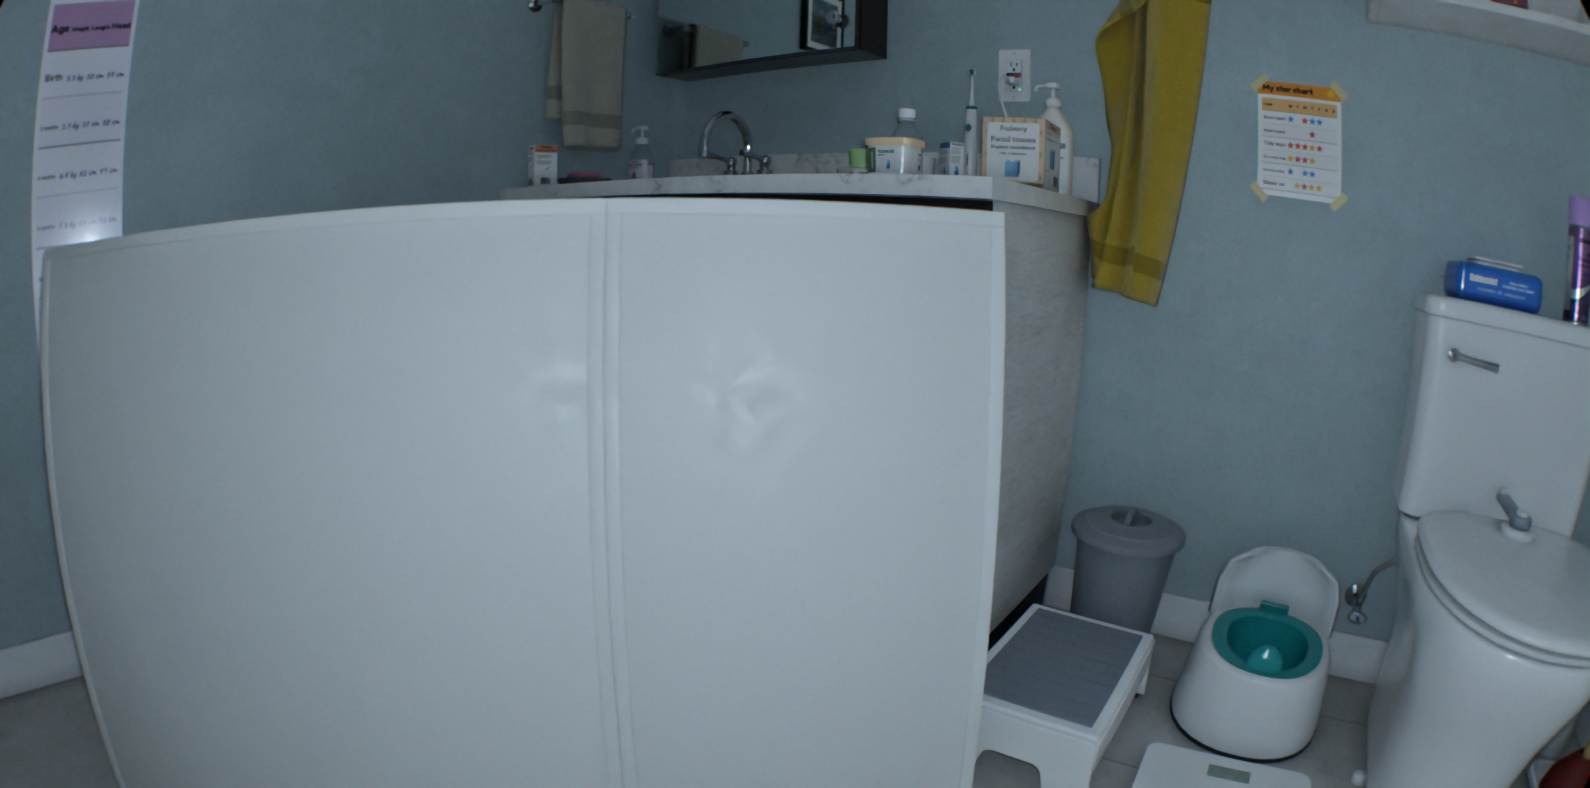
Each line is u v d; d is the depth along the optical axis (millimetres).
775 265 708
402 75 1392
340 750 687
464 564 692
